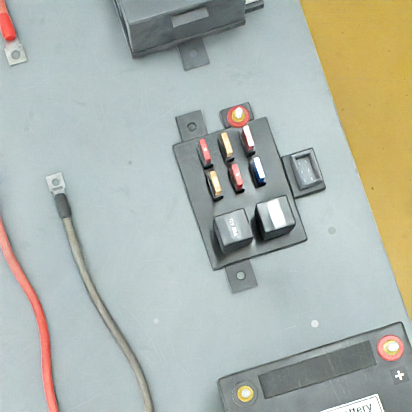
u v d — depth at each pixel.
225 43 0.779
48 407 0.731
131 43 0.751
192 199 0.753
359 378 0.639
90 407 0.738
